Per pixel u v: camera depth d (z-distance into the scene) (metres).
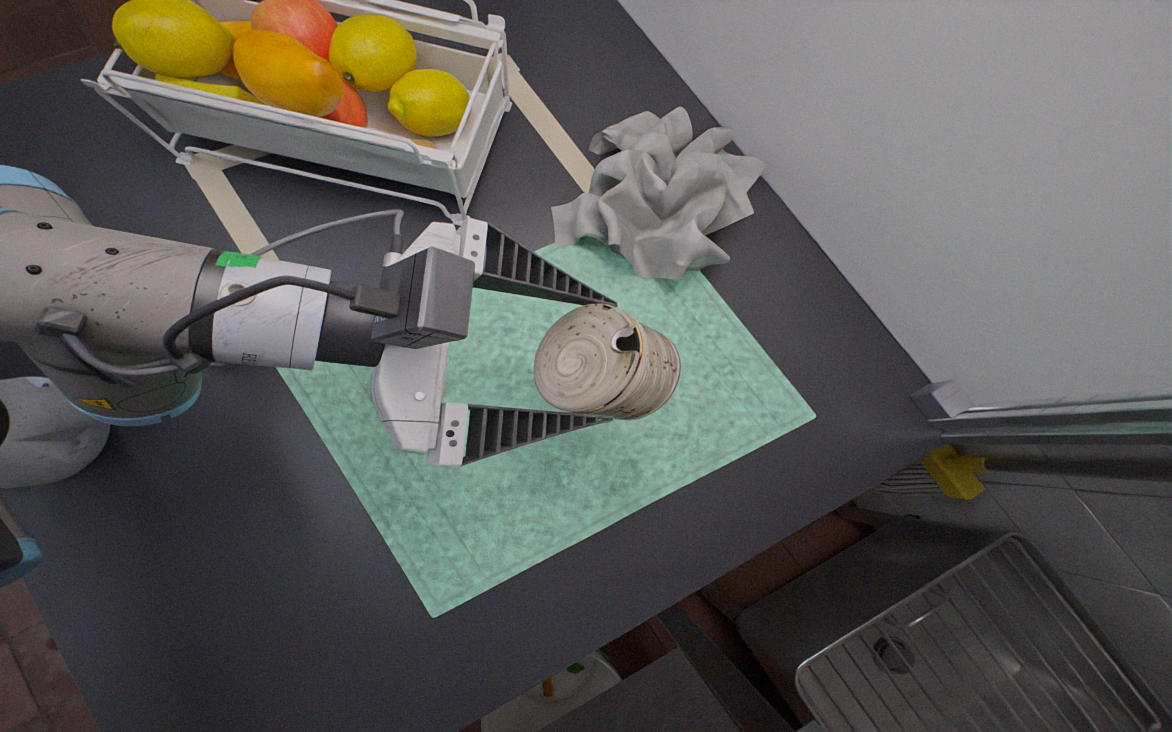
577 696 1.146
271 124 0.470
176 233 0.560
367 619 0.494
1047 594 0.863
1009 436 0.502
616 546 0.530
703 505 0.547
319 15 0.483
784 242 0.625
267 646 0.482
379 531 0.509
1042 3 0.328
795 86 0.523
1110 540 0.728
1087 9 0.312
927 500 1.045
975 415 0.531
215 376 0.531
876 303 0.603
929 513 1.065
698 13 0.576
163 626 0.478
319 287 0.181
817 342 0.600
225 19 0.557
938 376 0.586
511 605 0.508
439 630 0.498
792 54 0.504
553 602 0.512
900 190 0.490
